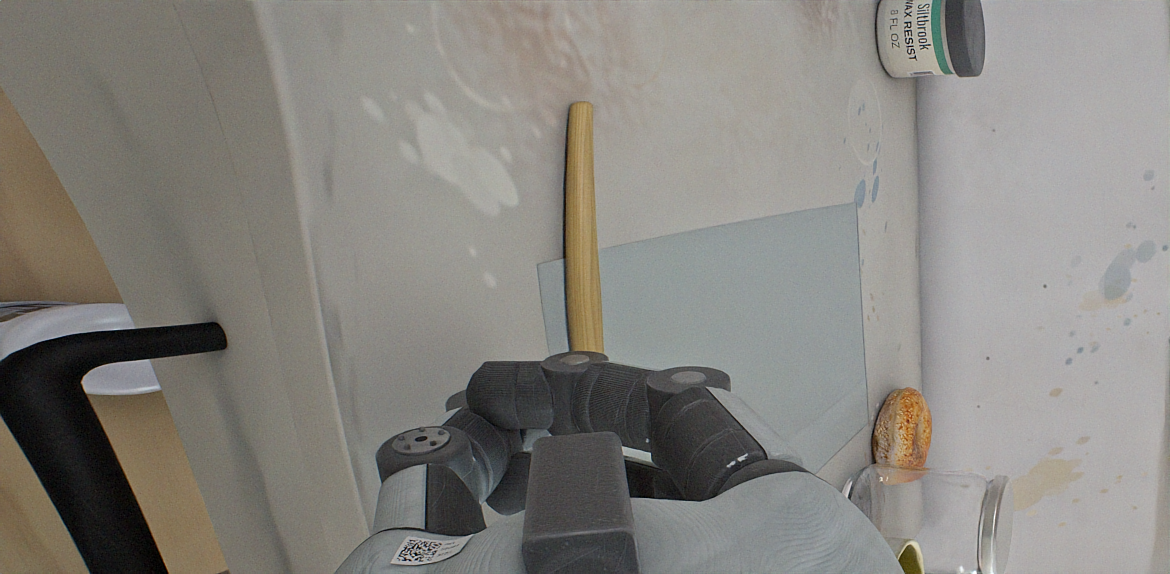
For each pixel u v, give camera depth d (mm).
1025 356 734
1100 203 677
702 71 339
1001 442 762
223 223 178
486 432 176
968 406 763
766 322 428
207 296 190
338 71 154
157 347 178
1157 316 687
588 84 259
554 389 184
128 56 170
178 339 182
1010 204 702
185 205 181
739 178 386
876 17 565
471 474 160
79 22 171
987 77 677
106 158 186
